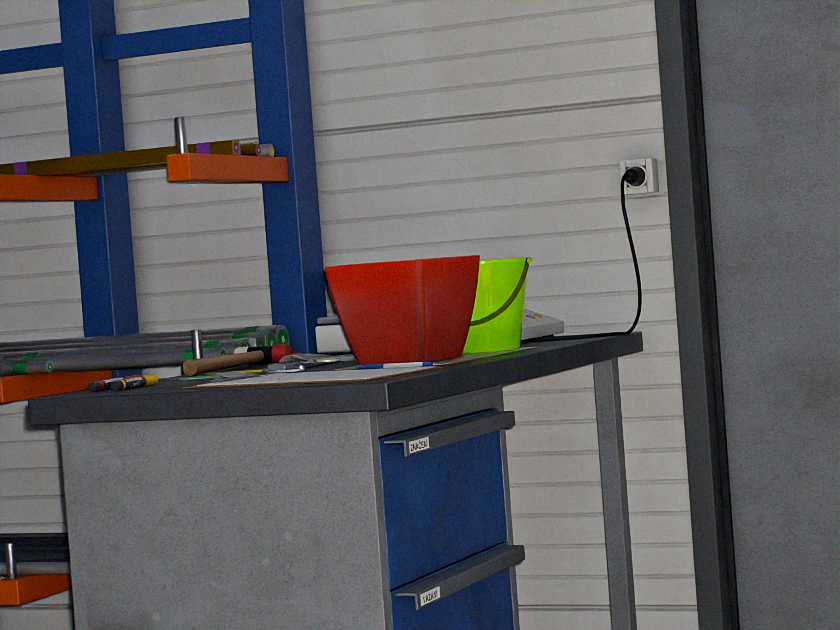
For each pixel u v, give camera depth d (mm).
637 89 3882
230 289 4270
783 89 3822
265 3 4069
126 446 2962
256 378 3044
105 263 4255
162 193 4323
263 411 2844
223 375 3048
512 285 3401
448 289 3199
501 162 4003
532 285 3991
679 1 3835
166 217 4322
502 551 3175
